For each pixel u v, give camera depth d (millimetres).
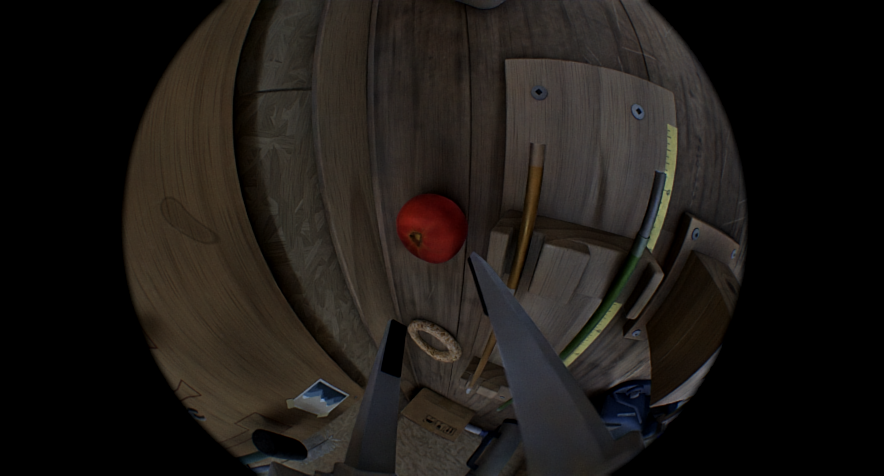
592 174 99
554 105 96
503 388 196
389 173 222
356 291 259
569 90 85
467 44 114
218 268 95
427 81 150
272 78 105
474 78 127
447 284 238
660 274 53
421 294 279
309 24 96
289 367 161
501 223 121
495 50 105
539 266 100
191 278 65
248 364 107
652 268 59
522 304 170
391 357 70
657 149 60
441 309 267
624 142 76
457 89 140
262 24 51
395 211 241
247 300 122
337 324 258
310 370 192
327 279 234
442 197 162
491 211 168
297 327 178
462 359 298
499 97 124
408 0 107
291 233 180
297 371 171
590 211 109
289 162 160
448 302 251
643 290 62
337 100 165
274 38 76
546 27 72
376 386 54
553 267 95
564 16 56
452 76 136
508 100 113
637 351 103
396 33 137
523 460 274
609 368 131
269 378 129
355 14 119
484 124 141
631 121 66
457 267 217
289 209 173
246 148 114
